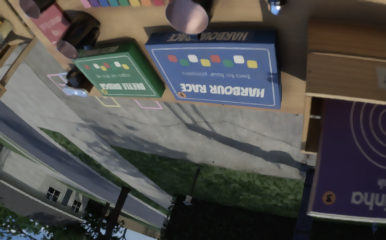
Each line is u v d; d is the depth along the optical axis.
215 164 3.476
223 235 5.243
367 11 0.365
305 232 2.300
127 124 3.266
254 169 3.200
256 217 5.197
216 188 4.560
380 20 0.365
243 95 0.636
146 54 0.709
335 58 0.364
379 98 0.300
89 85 0.882
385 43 0.345
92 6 0.595
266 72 0.538
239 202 4.902
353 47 0.364
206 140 2.899
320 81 0.350
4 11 1.338
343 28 0.393
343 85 0.333
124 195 7.958
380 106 0.427
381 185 0.375
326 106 0.476
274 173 3.115
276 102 0.614
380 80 0.314
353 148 0.424
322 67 0.363
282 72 0.596
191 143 3.110
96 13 0.615
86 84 0.876
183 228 5.609
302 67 0.557
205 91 0.675
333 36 0.390
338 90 0.332
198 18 0.468
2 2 1.255
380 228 4.041
